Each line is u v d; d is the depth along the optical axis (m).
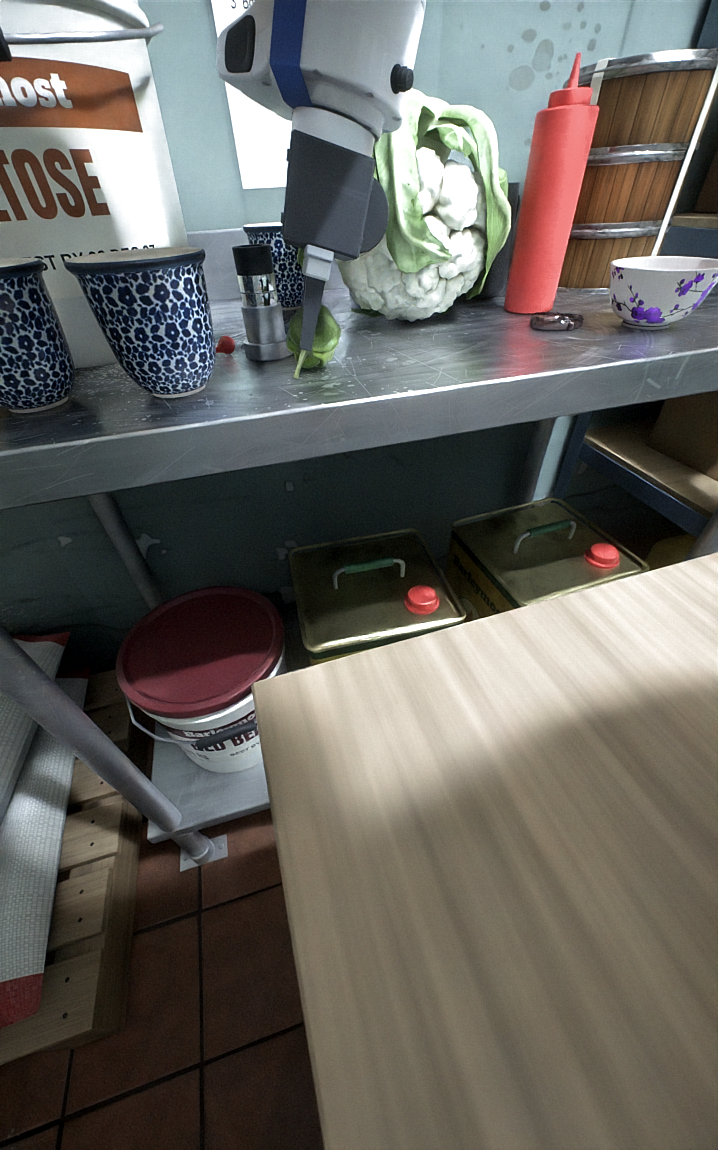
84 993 0.639
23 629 0.963
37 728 0.829
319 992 0.115
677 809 0.144
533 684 0.182
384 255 0.393
